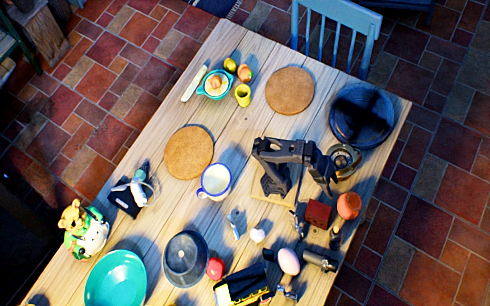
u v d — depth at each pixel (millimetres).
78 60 2966
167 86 2755
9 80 2972
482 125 2325
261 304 1305
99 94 2802
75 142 2655
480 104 2383
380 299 2003
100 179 2510
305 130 1557
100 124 2692
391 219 2163
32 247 2150
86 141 2650
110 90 2805
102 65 2915
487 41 2564
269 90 1645
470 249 2047
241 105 1635
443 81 2482
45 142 2687
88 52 2987
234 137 1587
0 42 2701
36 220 1962
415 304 1973
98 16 3136
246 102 1617
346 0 1577
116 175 1584
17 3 2626
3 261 2137
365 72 1689
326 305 2023
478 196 2155
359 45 2684
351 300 2018
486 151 2255
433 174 2239
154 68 2838
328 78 1646
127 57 2915
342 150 1429
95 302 1345
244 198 1470
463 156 2261
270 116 1606
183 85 1732
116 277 1393
